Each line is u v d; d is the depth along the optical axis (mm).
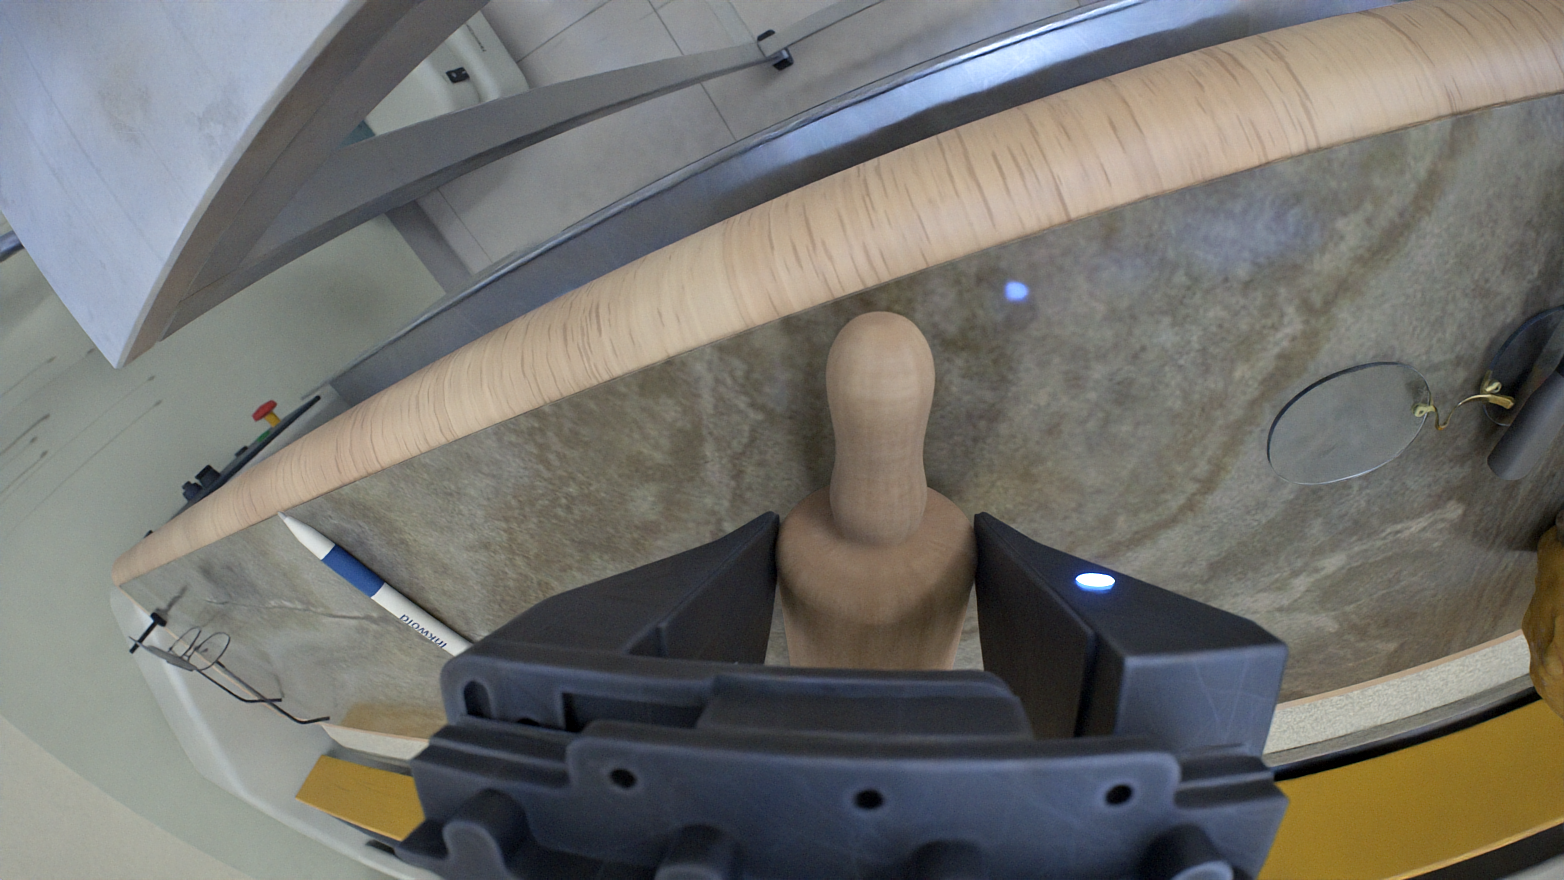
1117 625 67
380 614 260
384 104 811
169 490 672
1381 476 118
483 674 62
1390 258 88
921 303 117
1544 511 110
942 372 126
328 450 203
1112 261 104
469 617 238
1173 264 101
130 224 97
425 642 268
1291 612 152
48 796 385
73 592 515
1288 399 112
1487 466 108
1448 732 229
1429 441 109
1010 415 129
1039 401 126
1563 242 71
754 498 159
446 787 51
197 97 76
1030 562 95
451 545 204
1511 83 62
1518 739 149
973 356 122
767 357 131
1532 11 55
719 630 96
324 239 200
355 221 210
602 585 89
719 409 143
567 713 62
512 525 188
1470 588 133
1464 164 72
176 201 91
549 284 584
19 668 419
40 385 529
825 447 144
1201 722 57
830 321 123
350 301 1022
